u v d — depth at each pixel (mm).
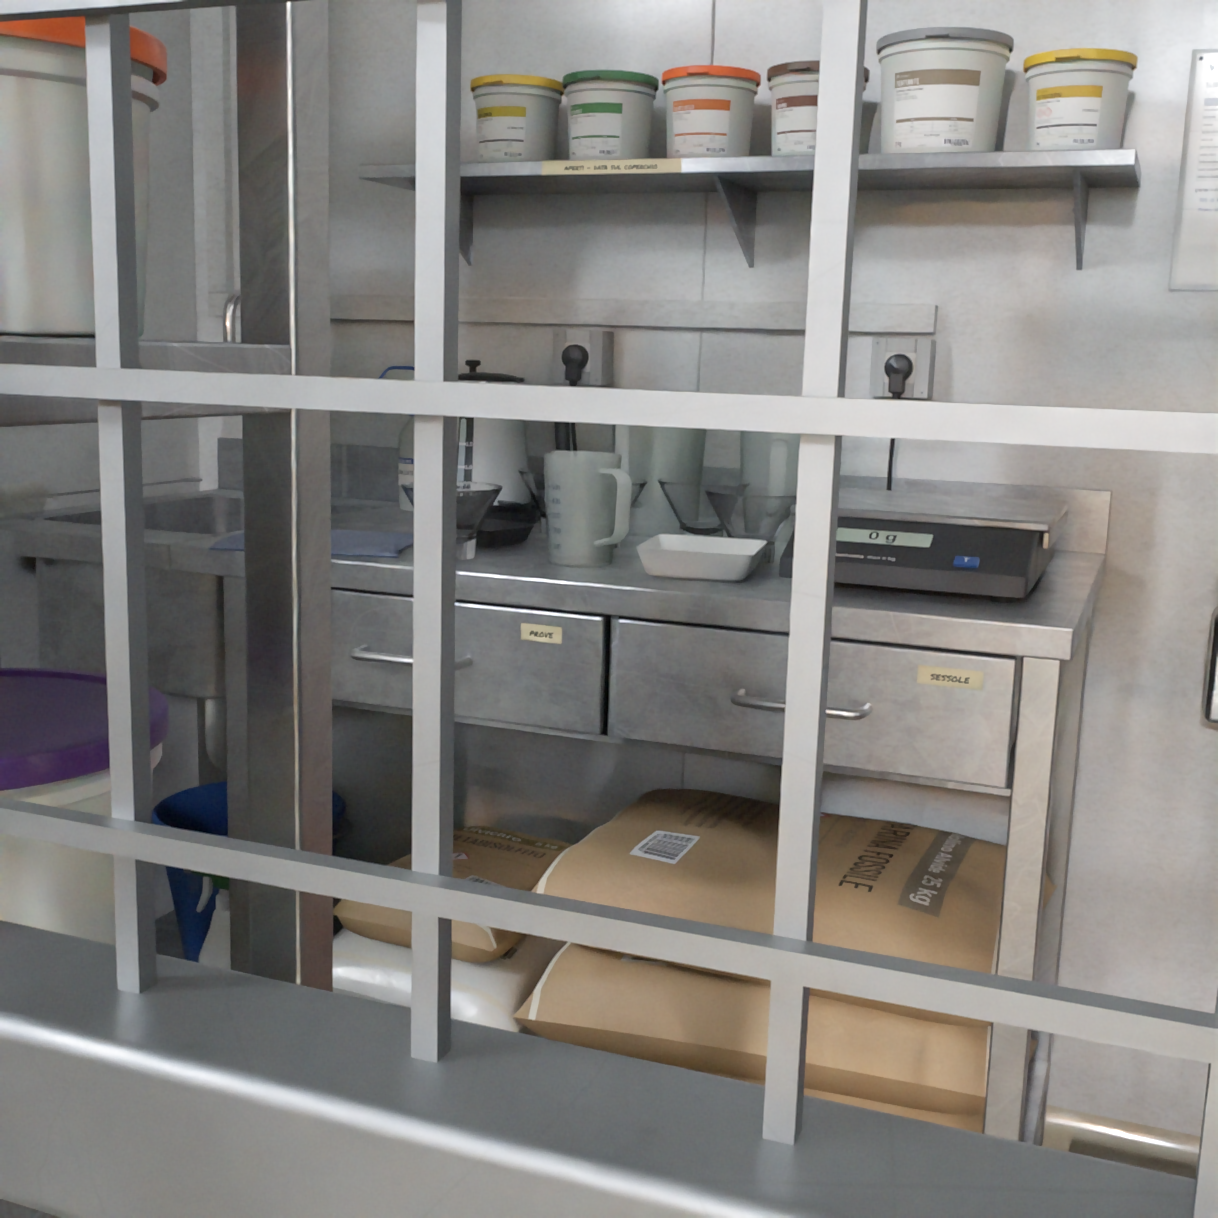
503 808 2466
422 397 177
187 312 2513
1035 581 1645
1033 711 1490
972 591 1573
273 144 620
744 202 2081
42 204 572
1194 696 2025
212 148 2448
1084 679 1984
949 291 2061
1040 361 2031
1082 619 1579
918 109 1850
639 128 2039
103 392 195
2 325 575
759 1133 181
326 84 635
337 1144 186
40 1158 206
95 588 2033
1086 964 2140
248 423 647
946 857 1843
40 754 578
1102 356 2000
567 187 2155
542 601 1667
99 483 2348
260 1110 190
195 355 572
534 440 2337
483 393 174
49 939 233
